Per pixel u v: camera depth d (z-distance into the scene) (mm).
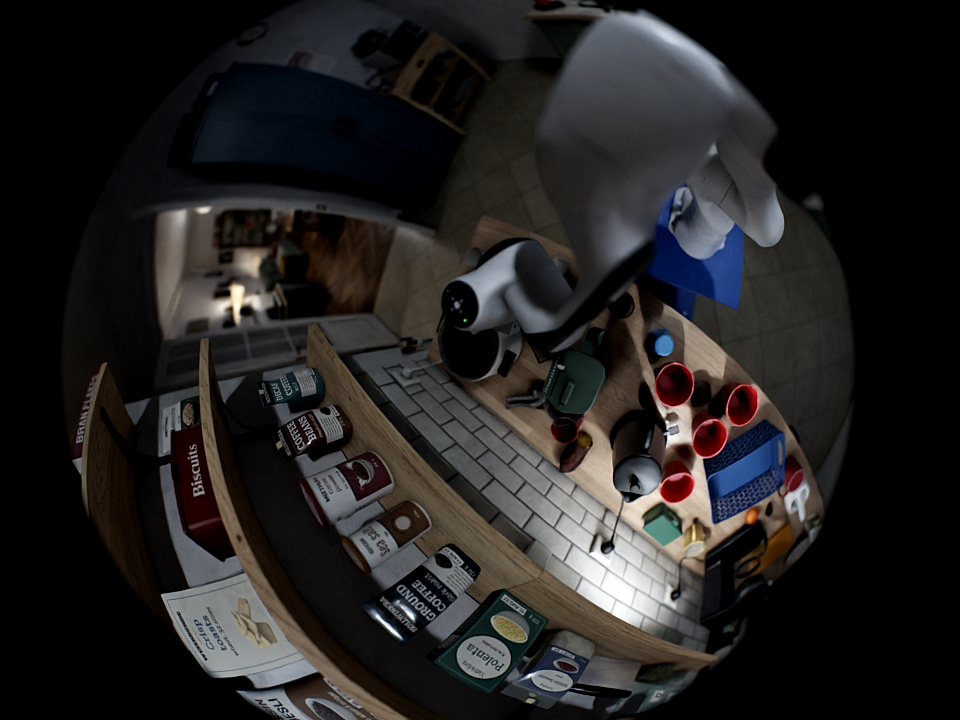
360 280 2932
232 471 265
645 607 301
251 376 579
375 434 402
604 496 649
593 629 176
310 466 465
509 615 232
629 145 71
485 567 292
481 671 138
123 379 652
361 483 350
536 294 306
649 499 546
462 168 1722
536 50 789
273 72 354
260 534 245
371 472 372
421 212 2100
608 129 71
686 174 71
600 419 643
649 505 545
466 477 611
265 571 143
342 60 695
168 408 272
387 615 202
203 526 139
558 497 639
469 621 227
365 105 957
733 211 158
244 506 237
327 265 3564
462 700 115
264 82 380
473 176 1680
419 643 226
